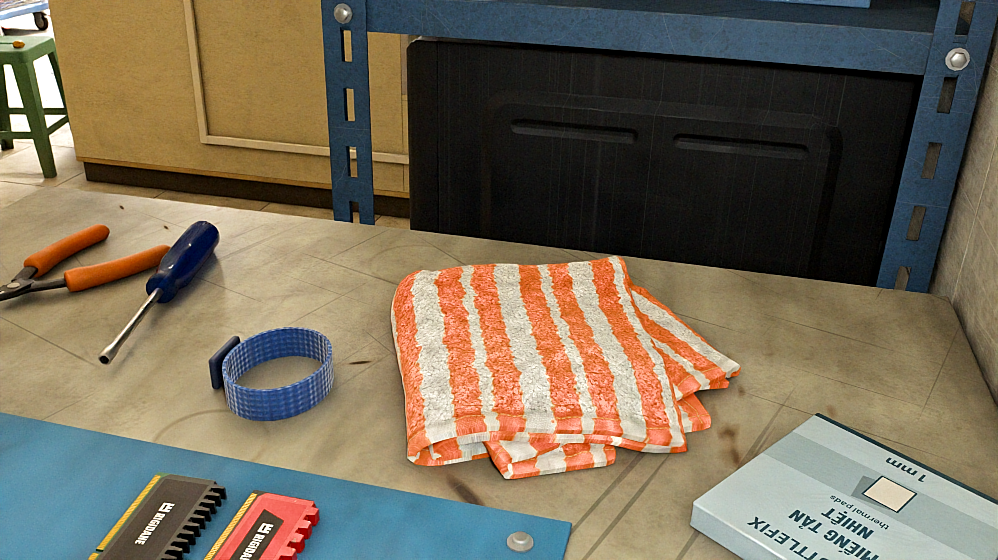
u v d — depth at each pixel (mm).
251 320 575
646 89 831
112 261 618
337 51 727
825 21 640
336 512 410
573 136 860
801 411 496
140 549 376
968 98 624
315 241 688
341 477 437
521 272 563
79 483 423
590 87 842
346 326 571
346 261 657
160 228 705
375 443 463
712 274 651
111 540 384
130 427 469
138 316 551
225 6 2748
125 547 377
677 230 876
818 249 856
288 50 2759
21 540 388
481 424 435
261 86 2835
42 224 707
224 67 2839
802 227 846
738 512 399
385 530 400
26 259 617
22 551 382
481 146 893
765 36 644
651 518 416
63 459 439
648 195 868
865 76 781
